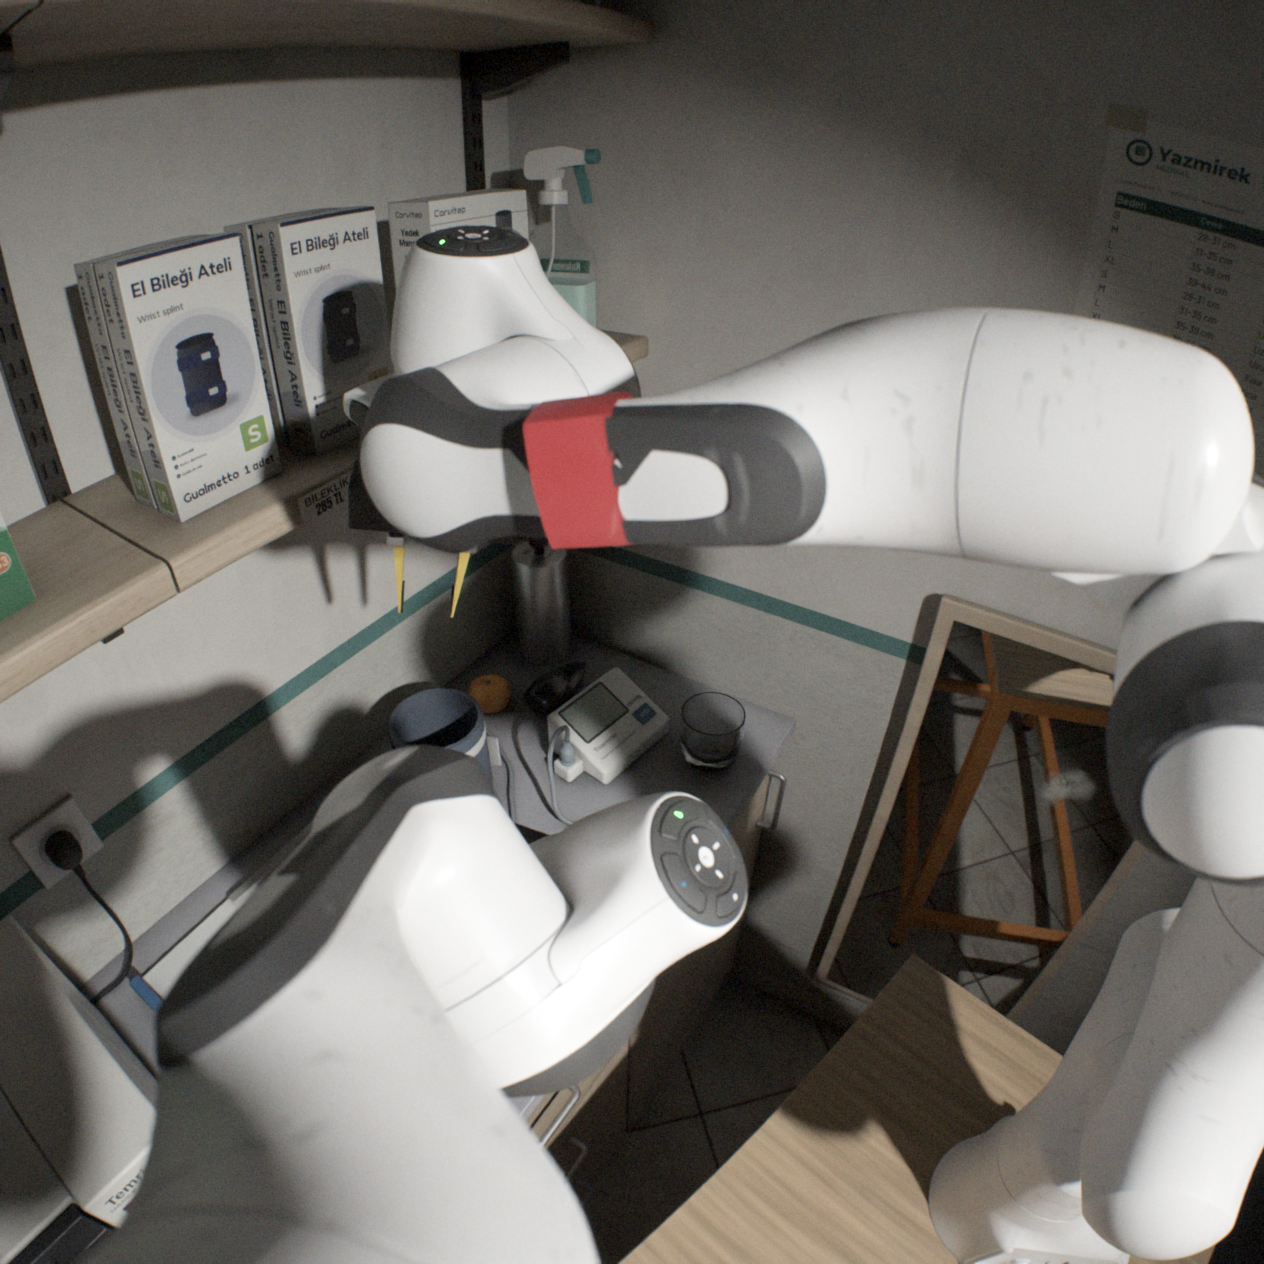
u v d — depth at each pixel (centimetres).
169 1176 10.9
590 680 122.9
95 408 60.1
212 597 78.7
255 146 63.8
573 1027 30.7
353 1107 12.7
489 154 91.4
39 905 66.7
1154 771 22.1
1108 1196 31.5
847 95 69.5
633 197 88.9
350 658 101.3
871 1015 76.2
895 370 27.3
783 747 113.4
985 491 26.4
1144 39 51.0
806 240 80.7
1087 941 106.3
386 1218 10.1
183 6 36.6
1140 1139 31.8
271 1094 12.8
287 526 57.4
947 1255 53.9
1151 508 23.1
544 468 32.0
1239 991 27.9
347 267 59.4
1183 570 25.8
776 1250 56.0
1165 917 44.6
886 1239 55.9
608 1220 121.1
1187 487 22.2
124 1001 72.4
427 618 113.3
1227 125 50.9
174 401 50.0
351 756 107.2
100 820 72.2
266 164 65.8
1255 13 44.0
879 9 62.6
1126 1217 30.2
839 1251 55.4
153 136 54.6
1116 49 53.0
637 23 71.1
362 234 59.4
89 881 72.2
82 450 60.3
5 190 45.5
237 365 53.8
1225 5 45.1
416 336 43.6
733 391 29.3
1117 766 23.7
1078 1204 42.4
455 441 34.6
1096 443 23.4
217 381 52.7
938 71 63.3
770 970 157.2
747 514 29.6
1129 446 22.8
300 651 92.9
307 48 63.5
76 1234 36.8
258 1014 14.8
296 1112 12.3
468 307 41.9
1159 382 22.4
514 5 56.3
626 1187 126.7
